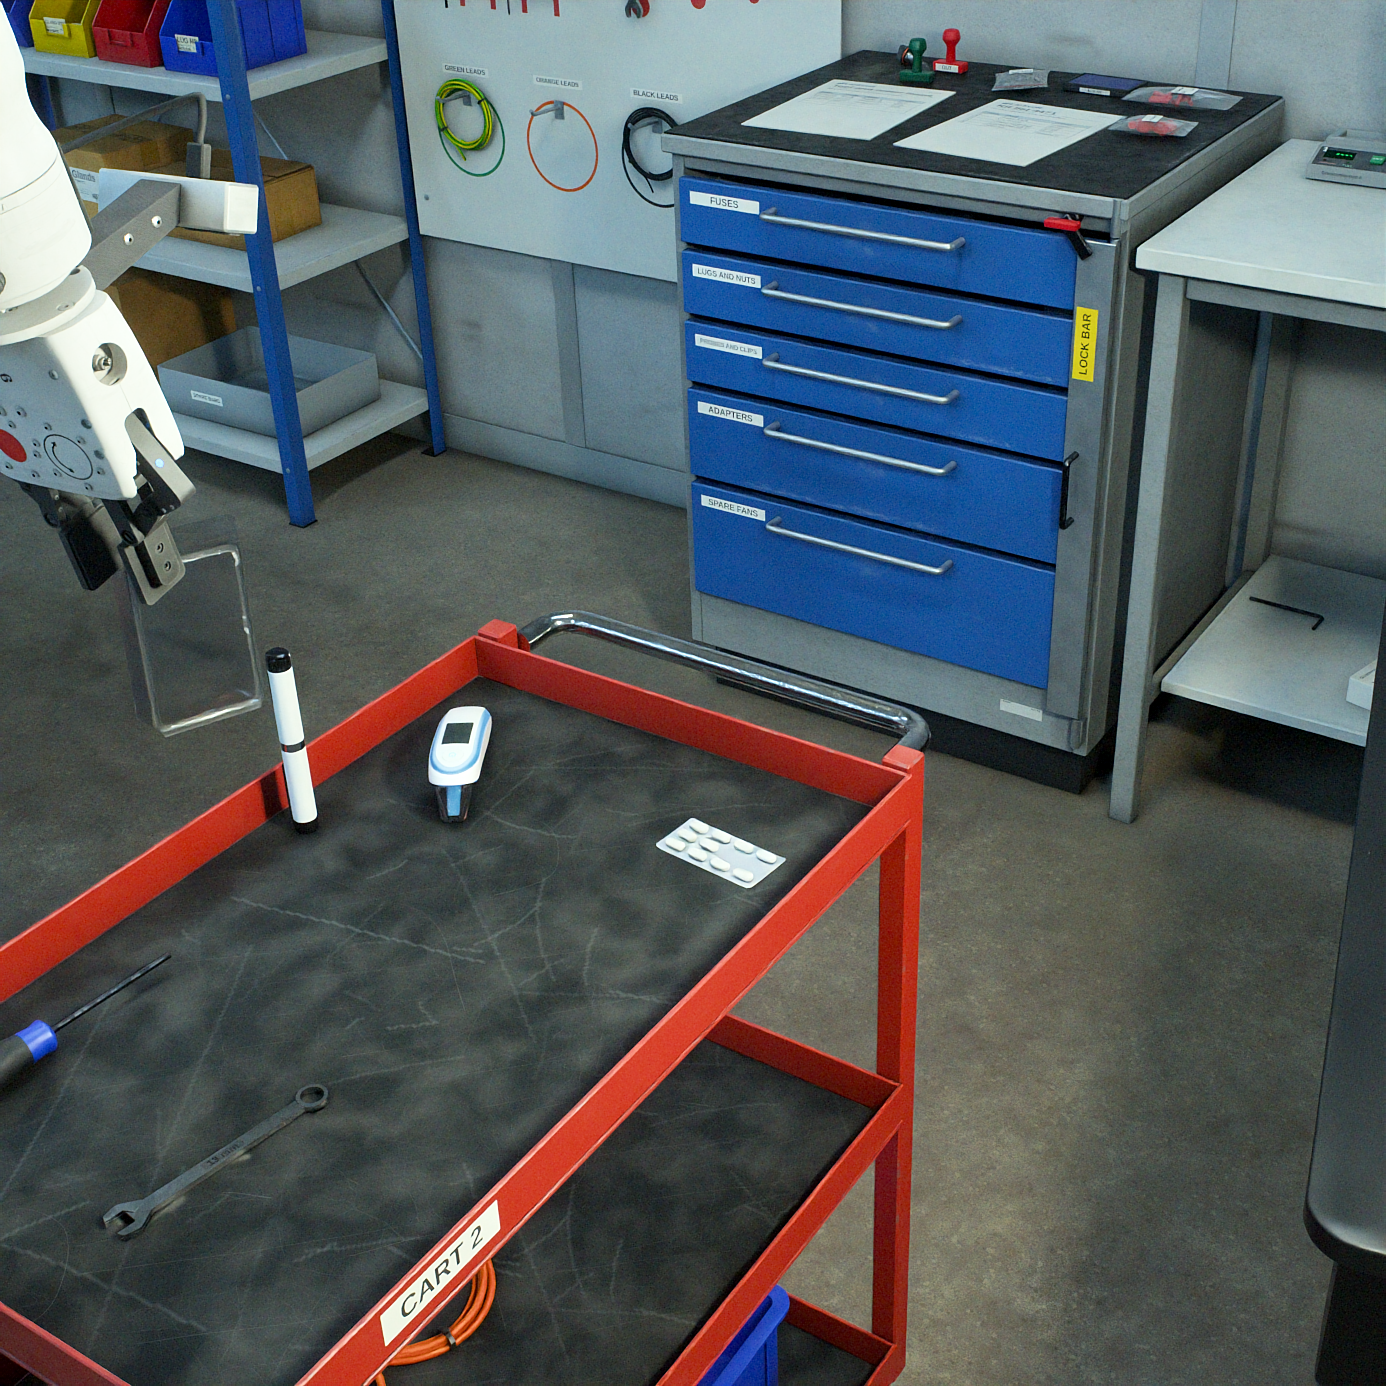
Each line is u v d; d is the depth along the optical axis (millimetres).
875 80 2973
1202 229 2467
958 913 2689
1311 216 2501
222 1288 1087
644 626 3445
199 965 1342
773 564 2993
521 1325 1457
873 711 1552
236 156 3469
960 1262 2139
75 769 3085
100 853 2879
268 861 1448
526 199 3680
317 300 4209
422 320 3985
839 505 2867
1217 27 2845
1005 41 3044
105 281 946
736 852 1440
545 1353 1434
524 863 1436
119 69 3559
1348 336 2948
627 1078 1192
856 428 2785
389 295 4077
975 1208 2208
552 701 1641
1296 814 2875
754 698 3215
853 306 2649
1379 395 2963
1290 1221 2177
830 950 2626
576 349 3845
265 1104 1217
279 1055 1258
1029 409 2609
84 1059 1260
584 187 3588
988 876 2763
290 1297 1080
